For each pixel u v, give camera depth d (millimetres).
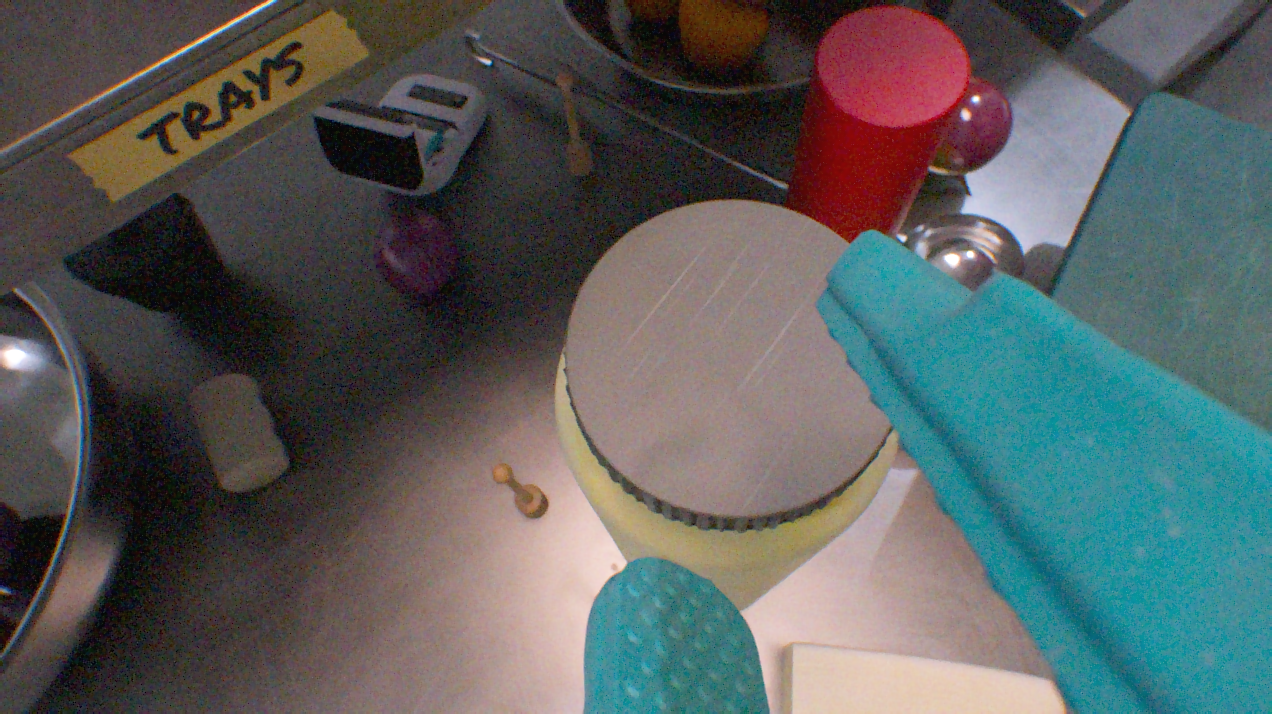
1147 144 489
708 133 653
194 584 525
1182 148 486
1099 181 491
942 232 584
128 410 577
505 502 538
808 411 191
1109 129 638
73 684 504
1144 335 439
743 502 183
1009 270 561
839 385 194
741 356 198
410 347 587
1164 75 1444
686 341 200
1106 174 483
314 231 631
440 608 513
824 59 374
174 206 549
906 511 524
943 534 518
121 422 507
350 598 517
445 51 701
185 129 222
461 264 613
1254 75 1704
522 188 639
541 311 595
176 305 581
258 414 535
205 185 654
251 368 586
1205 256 457
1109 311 446
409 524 535
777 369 196
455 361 581
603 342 201
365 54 242
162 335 600
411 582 520
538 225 625
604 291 207
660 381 196
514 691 491
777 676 488
